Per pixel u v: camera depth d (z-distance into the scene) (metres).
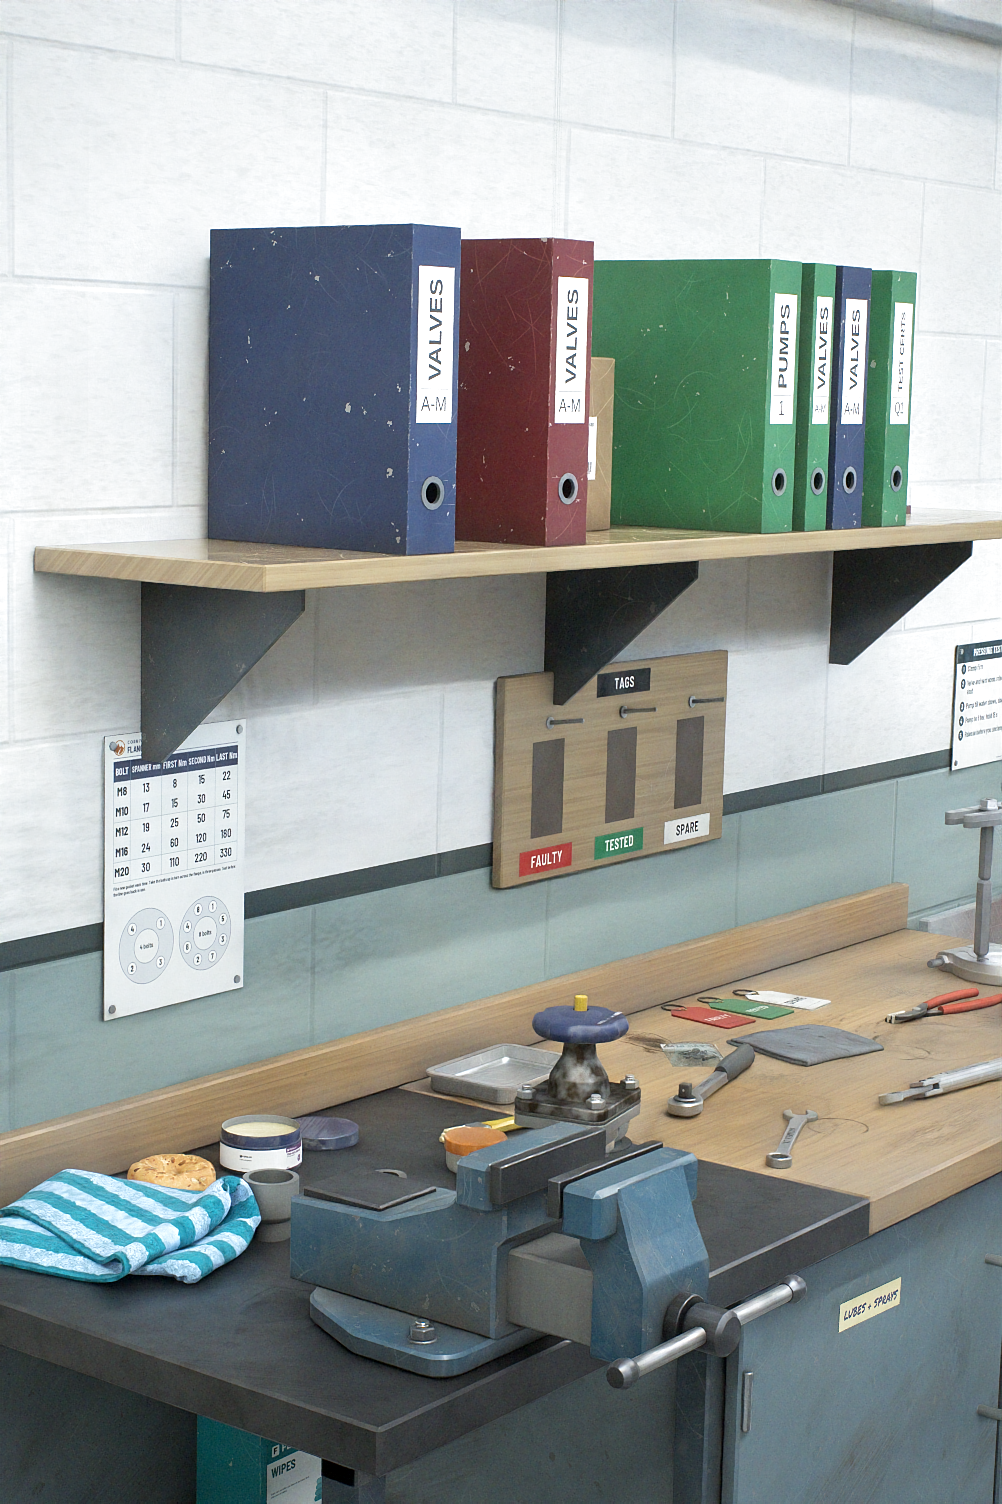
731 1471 2.574
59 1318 2.269
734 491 3.081
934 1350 2.891
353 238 2.553
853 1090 3.068
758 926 3.647
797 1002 3.487
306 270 2.599
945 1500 2.953
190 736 2.752
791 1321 2.626
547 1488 2.706
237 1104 2.813
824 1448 2.710
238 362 2.674
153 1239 2.366
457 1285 2.204
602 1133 2.246
